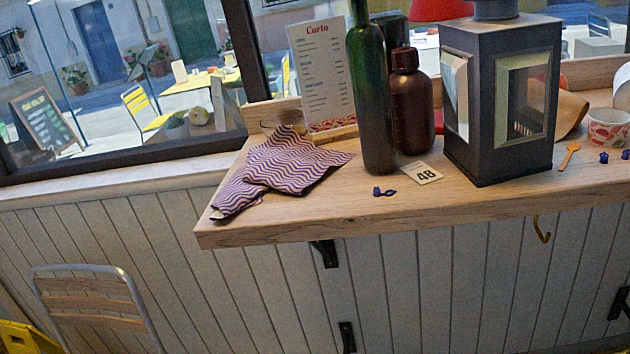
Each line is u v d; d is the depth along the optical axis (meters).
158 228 1.062
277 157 0.660
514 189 0.489
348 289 1.114
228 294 1.172
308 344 1.266
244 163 0.732
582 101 0.554
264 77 0.949
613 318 1.100
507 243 0.986
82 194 1.025
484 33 0.411
